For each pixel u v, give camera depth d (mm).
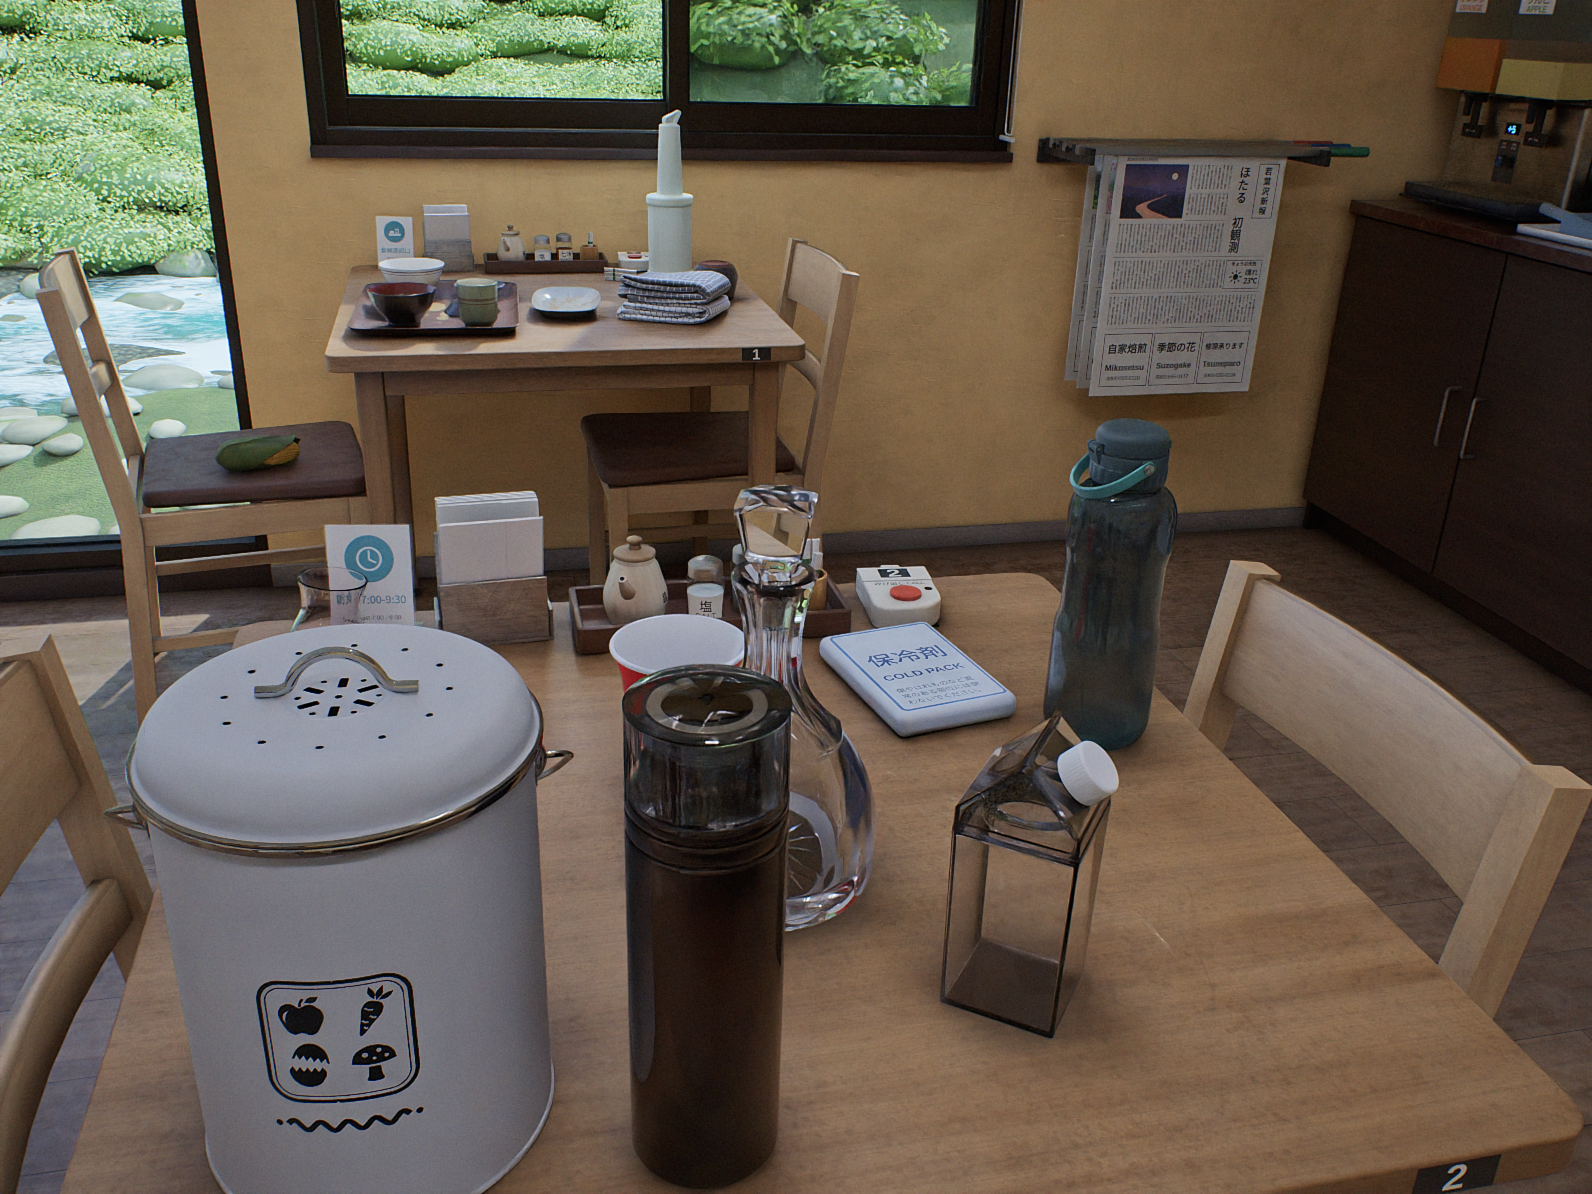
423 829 564
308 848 547
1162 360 3140
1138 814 994
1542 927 2070
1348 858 2223
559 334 2312
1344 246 3368
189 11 2618
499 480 3108
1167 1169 690
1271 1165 695
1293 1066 761
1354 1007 808
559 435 3098
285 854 547
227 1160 645
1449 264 3011
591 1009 785
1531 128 3011
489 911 613
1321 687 1143
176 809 559
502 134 2835
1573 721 2684
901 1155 693
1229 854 950
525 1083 674
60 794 1017
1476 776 970
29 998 953
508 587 1196
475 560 1174
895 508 3369
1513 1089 750
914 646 1188
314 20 2677
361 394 2201
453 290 2584
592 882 897
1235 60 3115
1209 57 3098
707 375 2325
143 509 2650
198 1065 635
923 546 3419
